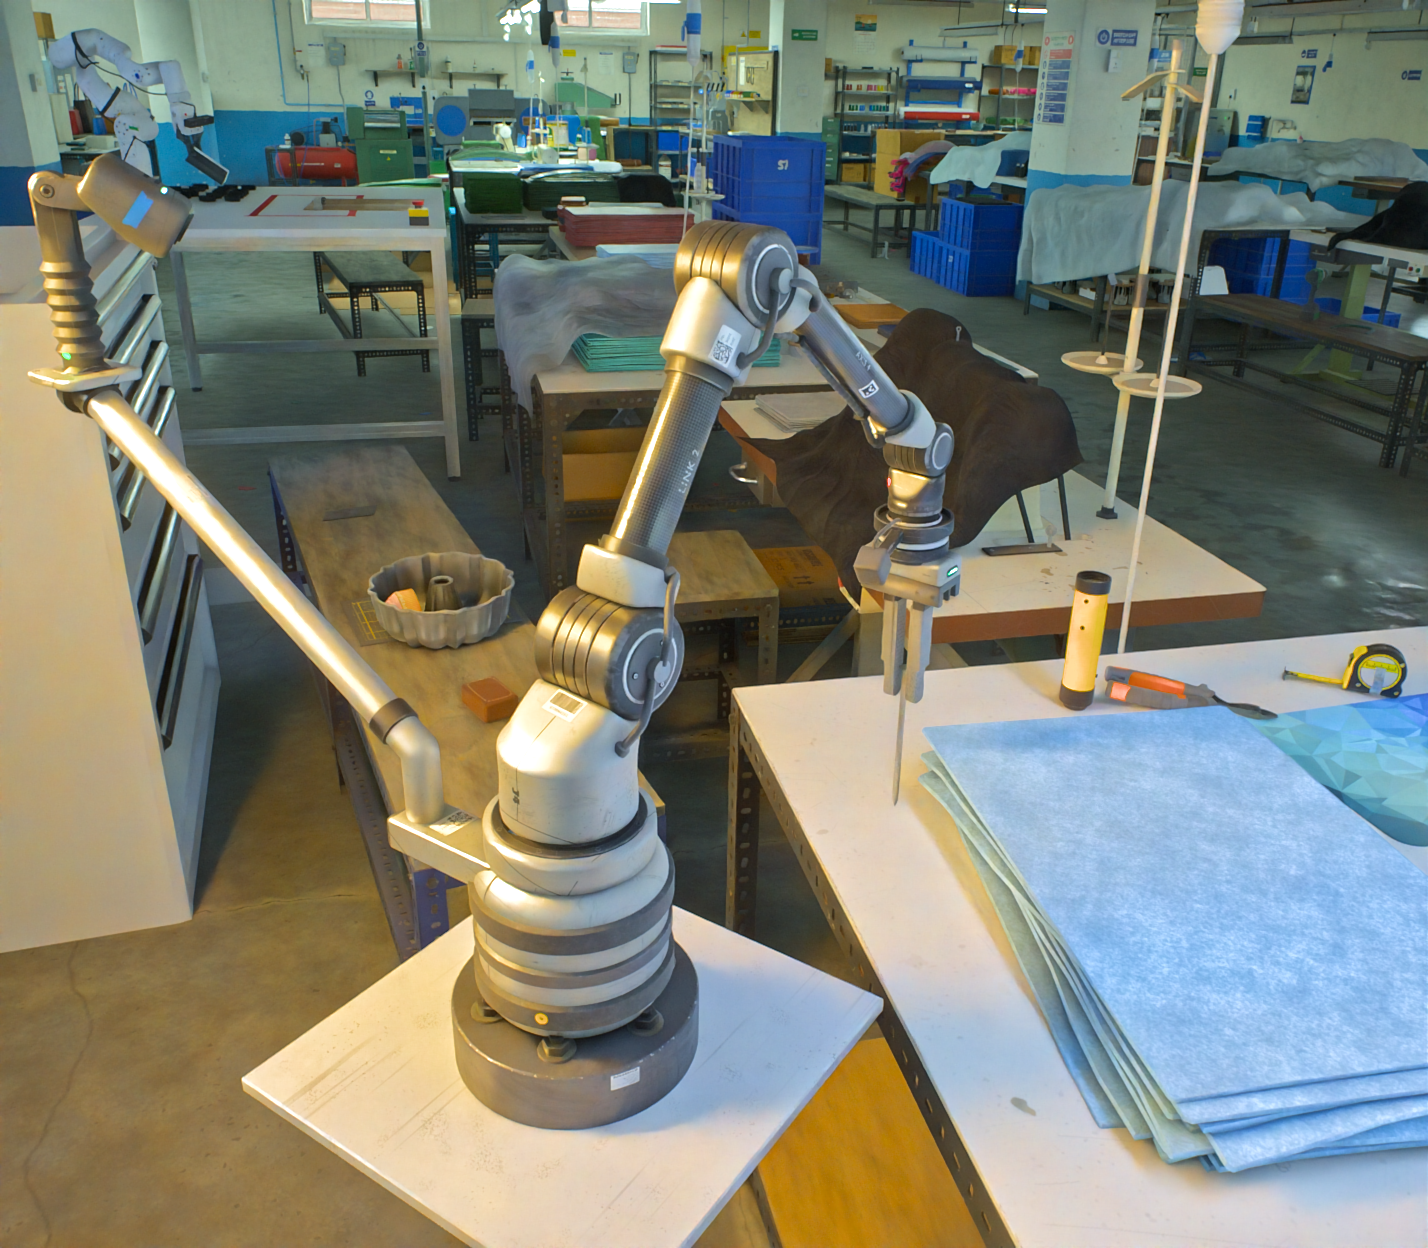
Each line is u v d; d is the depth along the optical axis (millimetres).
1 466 1827
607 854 776
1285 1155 778
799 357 3058
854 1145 1528
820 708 1389
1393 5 6262
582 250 4953
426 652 2192
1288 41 11282
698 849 2454
